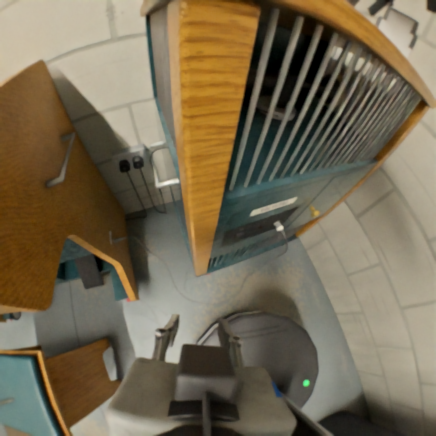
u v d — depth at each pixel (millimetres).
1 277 119
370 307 564
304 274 923
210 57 80
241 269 920
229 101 113
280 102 369
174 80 106
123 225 828
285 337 538
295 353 505
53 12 138
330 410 493
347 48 95
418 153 296
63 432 135
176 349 690
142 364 85
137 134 610
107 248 547
